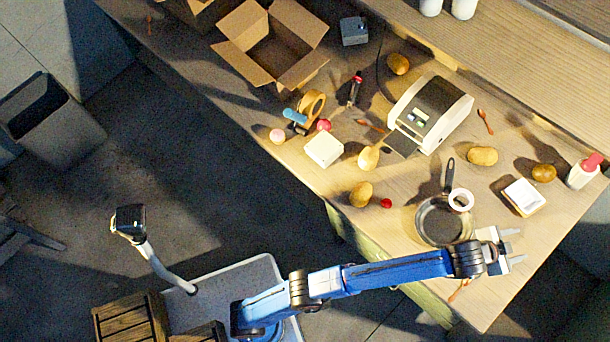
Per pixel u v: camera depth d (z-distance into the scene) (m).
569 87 1.414
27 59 2.835
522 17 1.532
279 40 2.237
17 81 2.876
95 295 2.763
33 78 2.939
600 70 1.423
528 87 1.431
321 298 1.479
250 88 2.160
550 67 1.448
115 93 3.326
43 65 2.933
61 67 3.030
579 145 1.826
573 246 2.406
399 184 1.889
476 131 1.938
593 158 1.613
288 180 2.655
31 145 2.788
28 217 2.766
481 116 1.959
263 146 2.043
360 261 2.649
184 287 2.285
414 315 2.501
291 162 1.987
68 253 2.889
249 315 1.800
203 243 2.806
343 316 2.544
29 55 2.828
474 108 1.980
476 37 1.524
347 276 1.391
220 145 3.055
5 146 3.098
